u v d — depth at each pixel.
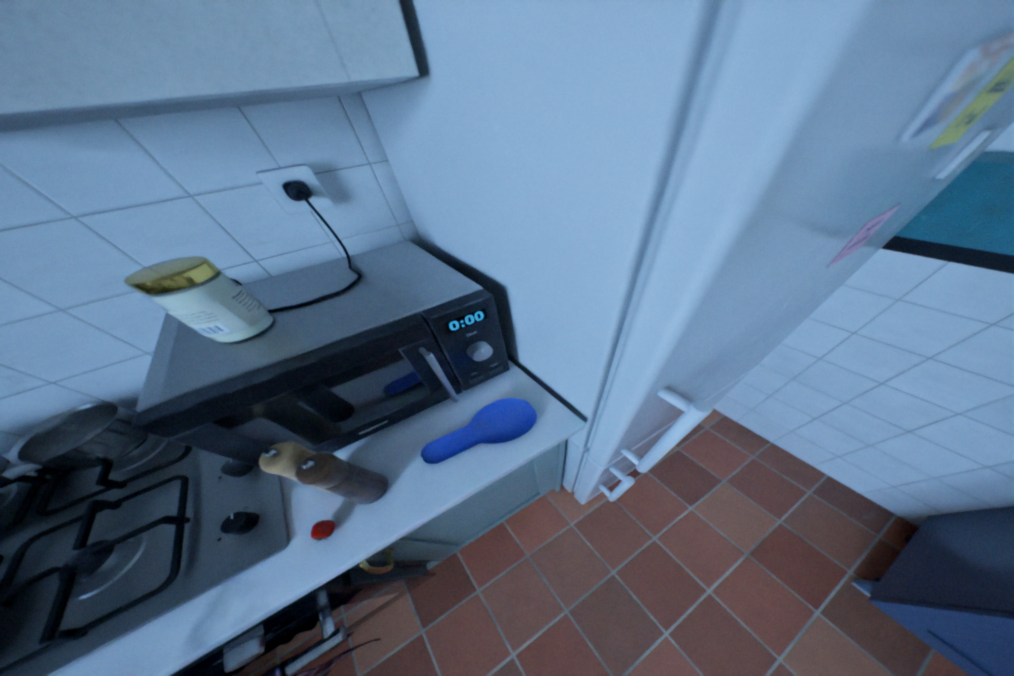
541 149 0.265
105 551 0.426
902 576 0.833
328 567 0.410
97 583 0.413
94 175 0.438
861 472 1.073
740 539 1.051
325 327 0.433
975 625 0.641
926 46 0.151
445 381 0.484
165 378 0.378
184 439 0.363
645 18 0.158
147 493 0.512
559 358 0.501
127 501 0.504
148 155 0.450
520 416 0.561
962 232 0.574
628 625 0.912
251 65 0.251
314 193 0.558
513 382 0.637
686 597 0.949
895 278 0.723
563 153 0.249
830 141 0.168
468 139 0.340
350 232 0.665
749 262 0.237
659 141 0.188
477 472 0.493
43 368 0.558
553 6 0.189
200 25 0.226
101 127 0.413
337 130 0.538
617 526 1.115
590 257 0.298
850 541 1.019
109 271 0.514
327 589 0.438
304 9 0.245
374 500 0.463
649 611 0.932
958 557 0.770
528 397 0.602
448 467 0.504
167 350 0.424
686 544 1.054
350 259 0.589
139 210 0.484
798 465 1.222
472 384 0.609
